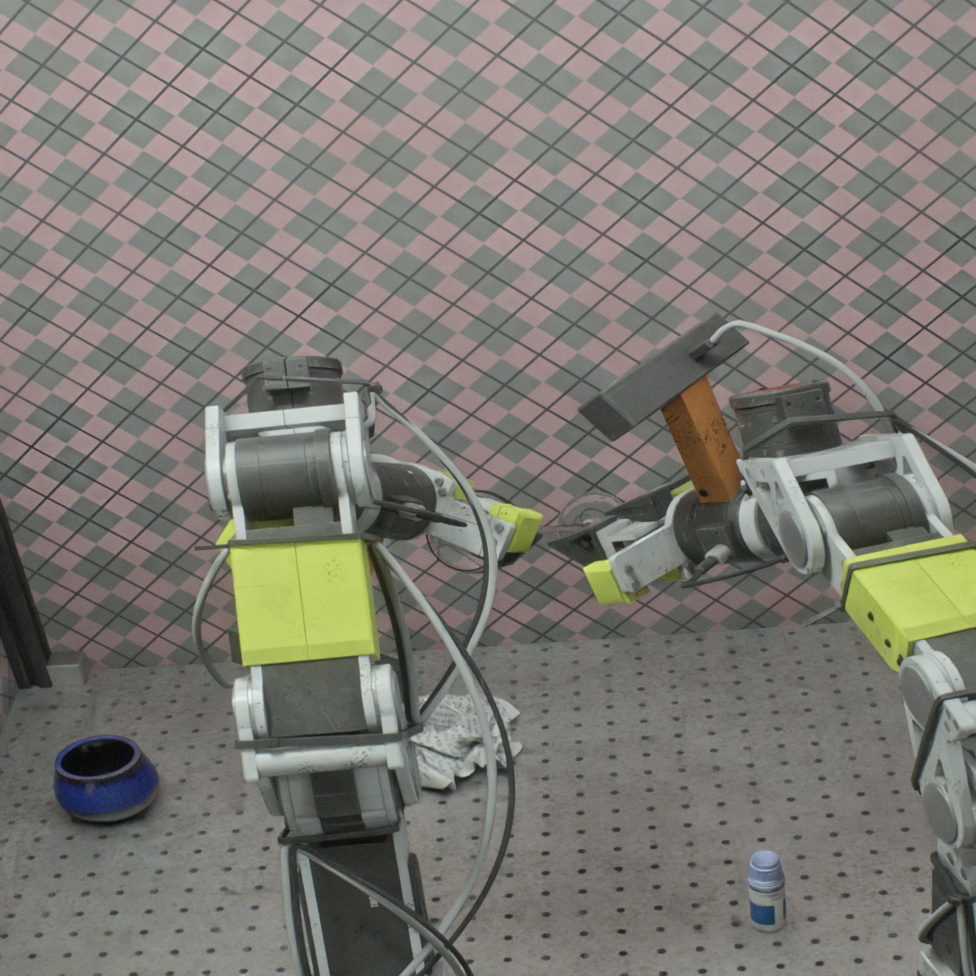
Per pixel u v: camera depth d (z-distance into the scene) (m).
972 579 1.033
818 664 1.696
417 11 1.445
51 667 1.765
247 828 1.558
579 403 1.632
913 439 1.110
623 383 1.145
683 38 1.453
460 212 1.537
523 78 1.473
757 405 1.157
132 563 1.731
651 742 1.616
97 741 1.602
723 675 1.695
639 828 1.512
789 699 1.652
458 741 1.594
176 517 1.703
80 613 1.763
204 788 1.614
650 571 1.202
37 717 1.734
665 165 1.511
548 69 1.469
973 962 1.023
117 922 1.462
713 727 1.626
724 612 1.749
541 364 1.612
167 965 1.412
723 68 1.465
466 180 1.521
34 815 1.598
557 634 1.766
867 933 1.373
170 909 1.472
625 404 1.137
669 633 1.763
